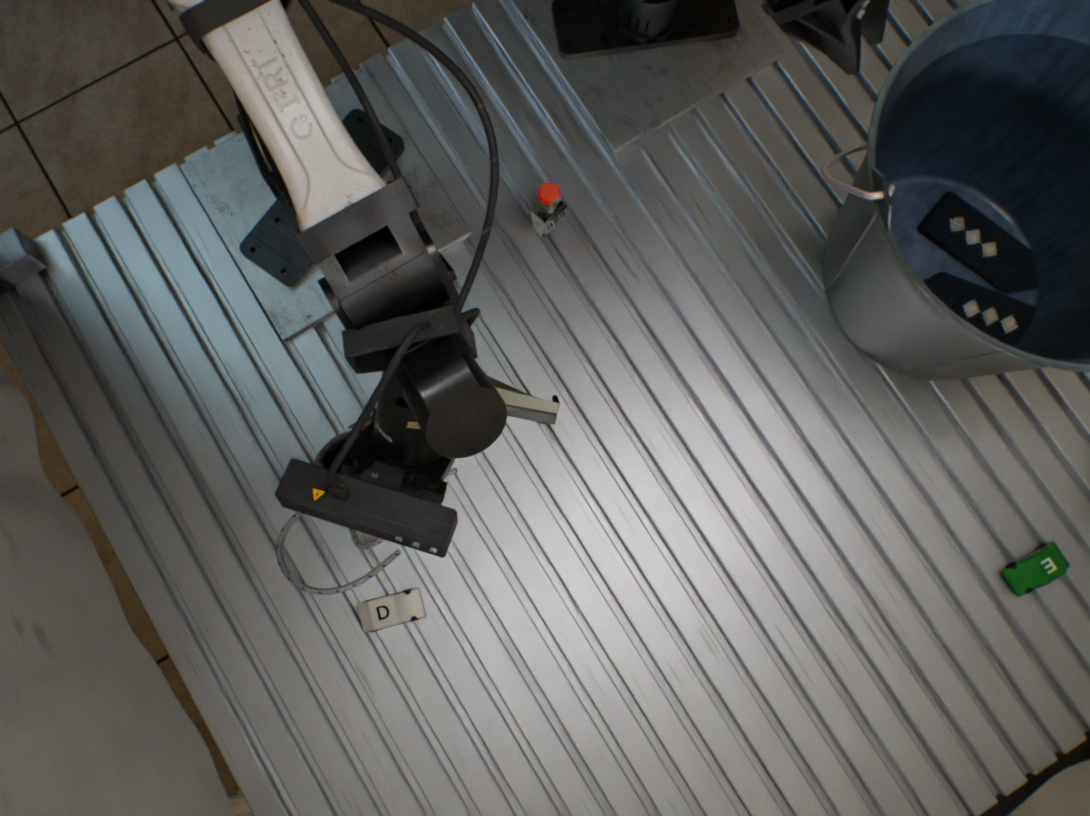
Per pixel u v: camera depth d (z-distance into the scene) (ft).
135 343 2.822
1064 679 2.676
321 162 1.663
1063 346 2.553
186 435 2.770
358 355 1.815
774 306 2.880
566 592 2.739
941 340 2.314
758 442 2.836
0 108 6.129
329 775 2.591
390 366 1.732
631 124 2.959
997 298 2.854
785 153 2.981
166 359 2.814
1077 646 2.696
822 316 2.877
